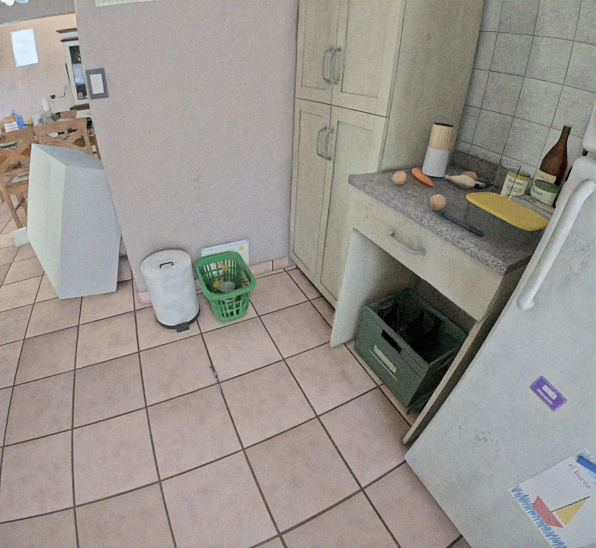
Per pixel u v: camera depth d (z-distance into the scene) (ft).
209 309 5.679
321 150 4.530
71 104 13.257
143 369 4.473
